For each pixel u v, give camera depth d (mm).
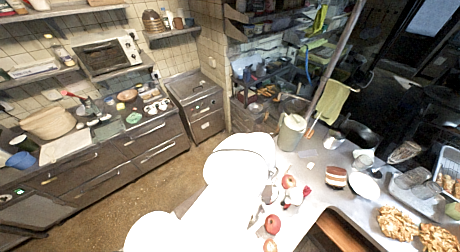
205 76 1873
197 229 153
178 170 1823
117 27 1249
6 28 919
